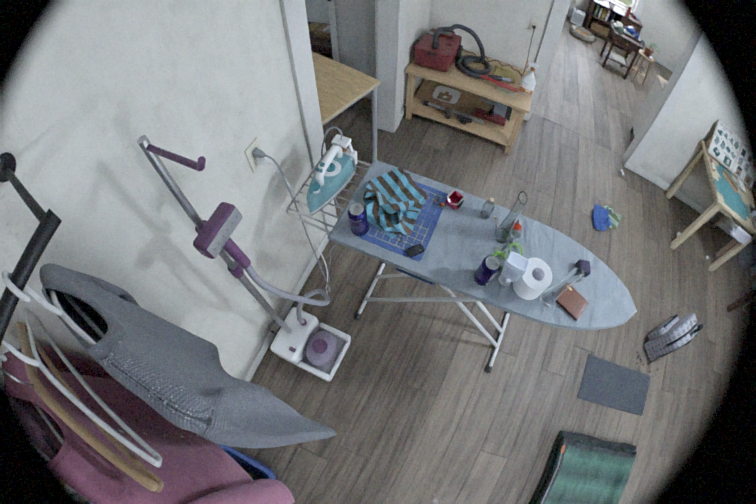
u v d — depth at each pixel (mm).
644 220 2252
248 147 1099
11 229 396
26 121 364
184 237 963
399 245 1191
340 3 2096
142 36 539
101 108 530
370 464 1572
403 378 1804
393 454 1597
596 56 3485
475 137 2638
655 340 1646
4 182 352
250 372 1762
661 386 1606
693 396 1506
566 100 2933
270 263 1590
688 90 1587
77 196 550
